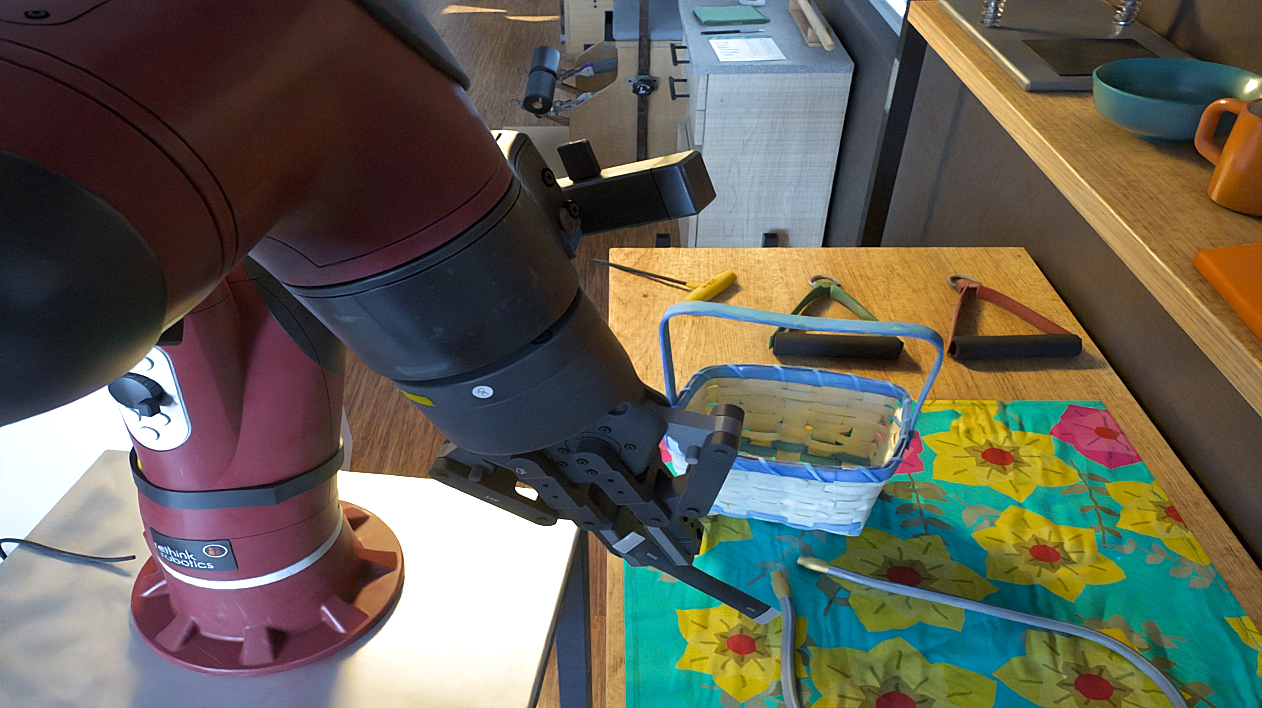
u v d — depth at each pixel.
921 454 0.954
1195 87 0.804
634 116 3.058
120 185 0.184
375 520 0.890
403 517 0.905
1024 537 0.859
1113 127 0.803
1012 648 0.761
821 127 2.330
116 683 0.759
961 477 0.925
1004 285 1.218
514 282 0.309
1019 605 0.796
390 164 0.269
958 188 1.597
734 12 2.540
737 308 0.796
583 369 0.341
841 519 0.821
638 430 0.369
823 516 0.823
